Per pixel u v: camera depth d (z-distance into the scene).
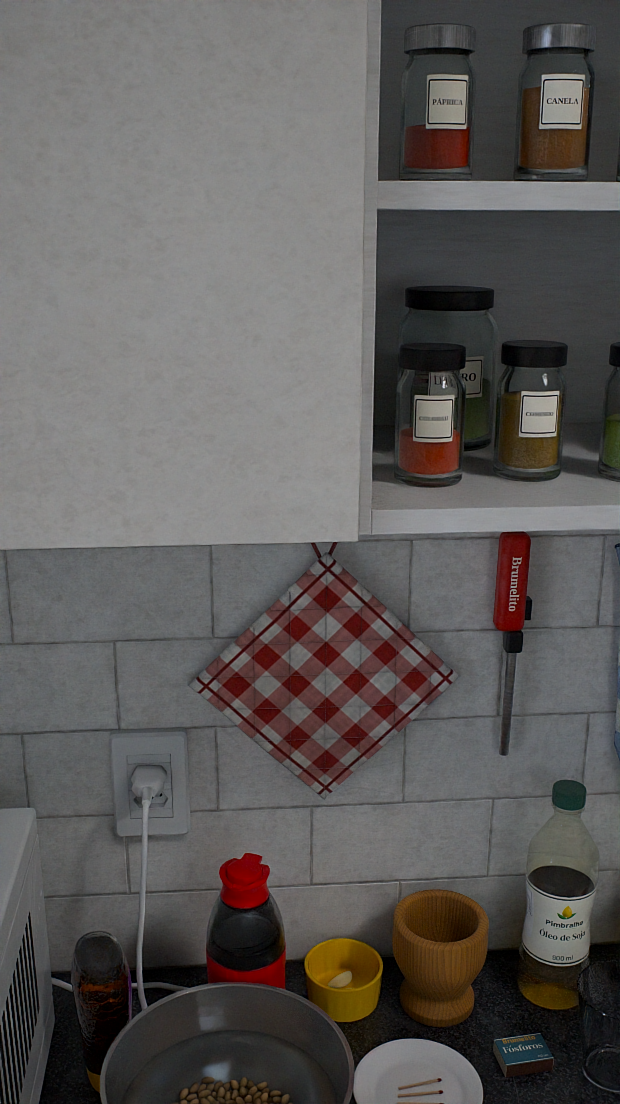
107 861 1.145
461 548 1.067
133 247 0.643
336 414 0.684
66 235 0.638
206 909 1.173
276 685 1.068
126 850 1.142
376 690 1.078
